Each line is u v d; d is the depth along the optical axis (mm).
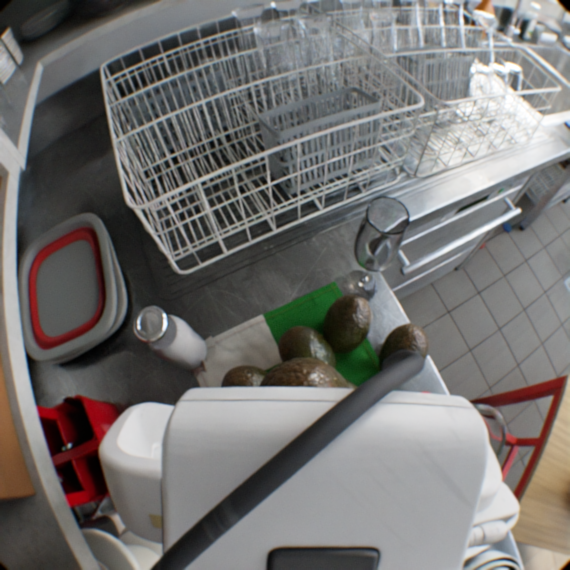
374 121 588
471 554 358
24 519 139
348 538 51
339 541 51
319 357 484
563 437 507
